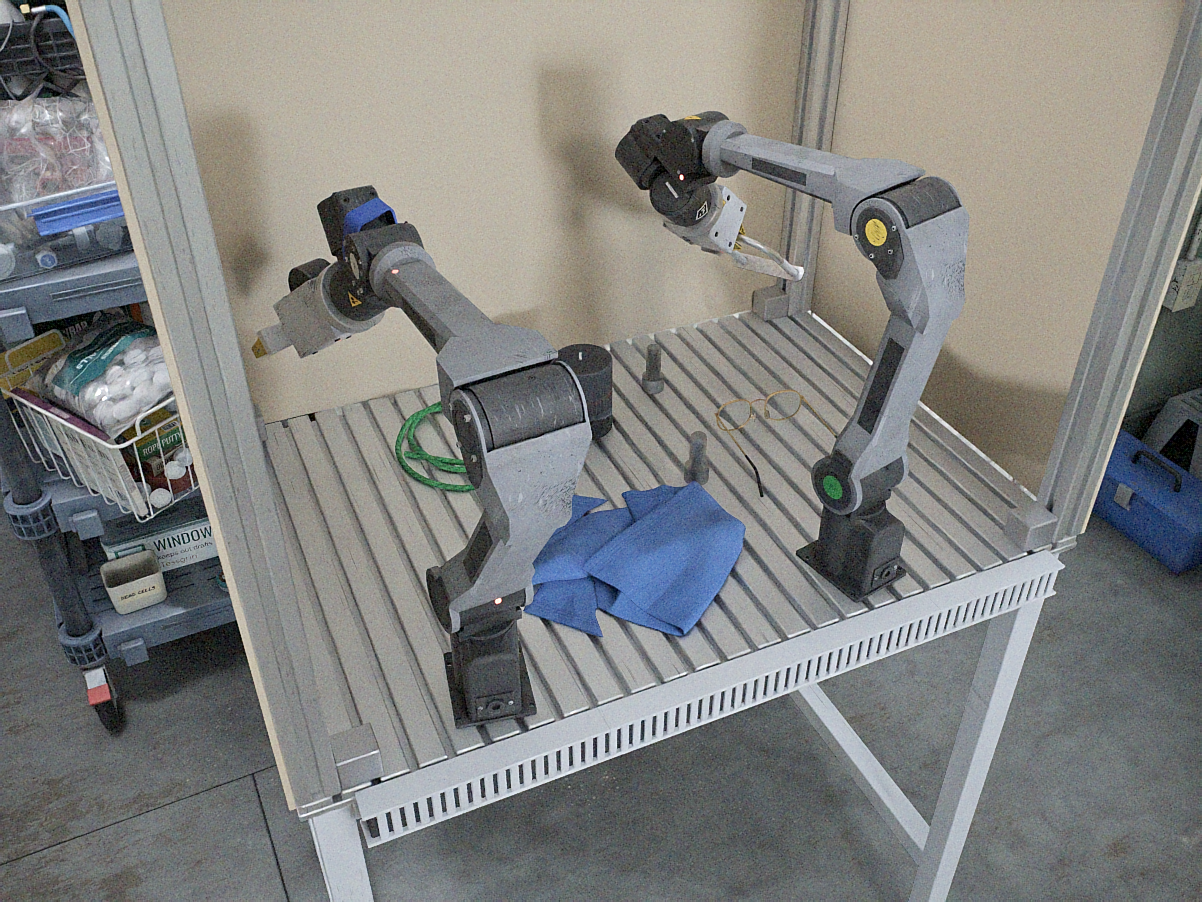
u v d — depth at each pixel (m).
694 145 1.123
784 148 1.065
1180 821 1.958
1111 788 2.014
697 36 1.387
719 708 1.099
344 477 1.346
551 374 0.769
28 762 2.065
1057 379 1.232
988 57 1.208
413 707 1.059
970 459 1.372
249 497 0.782
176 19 1.135
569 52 1.329
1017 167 1.209
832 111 1.486
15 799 2.000
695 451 1.308
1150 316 1.087
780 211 1.593
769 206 1.580
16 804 1.991
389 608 1.182
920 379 1.042
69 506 1.855
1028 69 1.160
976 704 1.443
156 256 0.653
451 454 1.403
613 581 1.171
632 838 1.933
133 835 1.940
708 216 1.244
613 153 1.429
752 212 1.573
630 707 1.062
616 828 1.949
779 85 1.476
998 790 2.011
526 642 1.126
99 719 2.146
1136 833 1.938
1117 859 1.898
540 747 1.024
